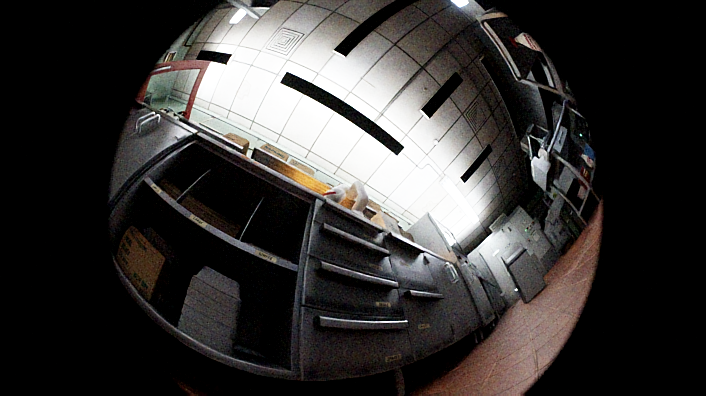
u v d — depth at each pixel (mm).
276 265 420
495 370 139
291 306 370
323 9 886
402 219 3390
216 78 1282
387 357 337
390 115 2303
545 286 642
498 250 3305
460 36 1075
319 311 362
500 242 3353
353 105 2166
